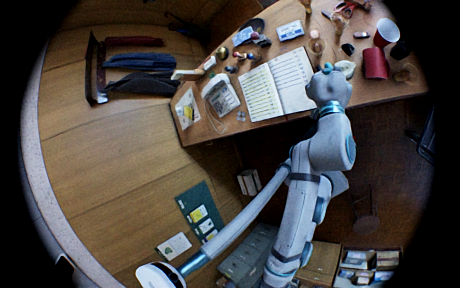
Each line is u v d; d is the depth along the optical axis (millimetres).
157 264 174
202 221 1471
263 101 556
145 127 1182
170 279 145
